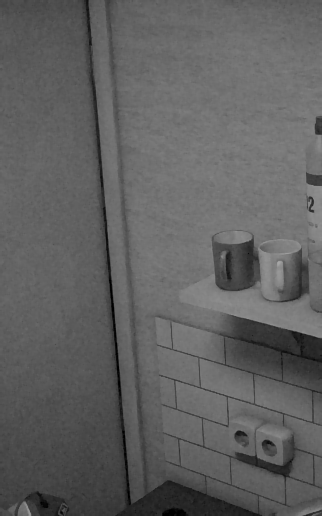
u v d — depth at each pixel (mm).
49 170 2489
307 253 2305
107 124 2538
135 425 2783
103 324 2713
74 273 2606
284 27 2176
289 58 2191
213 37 2293
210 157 2394
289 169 2271
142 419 2782
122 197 2590
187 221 2490
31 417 2582
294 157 2254
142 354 2710
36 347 2555
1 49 2324
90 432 2745
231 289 2239
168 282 2583
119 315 2702
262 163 2310
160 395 2713
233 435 2526
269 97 2249
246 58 2256
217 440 2625
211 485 2684
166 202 2513
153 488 2834
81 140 2548
